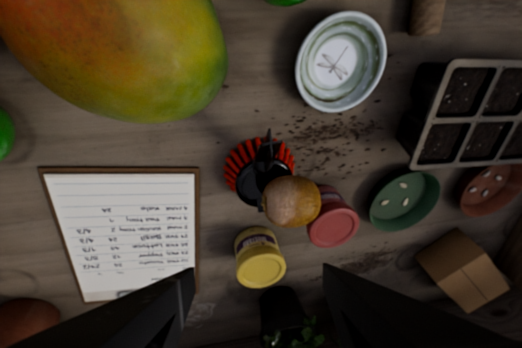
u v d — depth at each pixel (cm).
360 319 7.3
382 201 42.3
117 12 14.8
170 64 17.3
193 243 39.0
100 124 29.0
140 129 30.0
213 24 19.5
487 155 34.7
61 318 43.1
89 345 5.5
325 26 26.2
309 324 43.3
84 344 5.5
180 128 30.8
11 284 37.8
